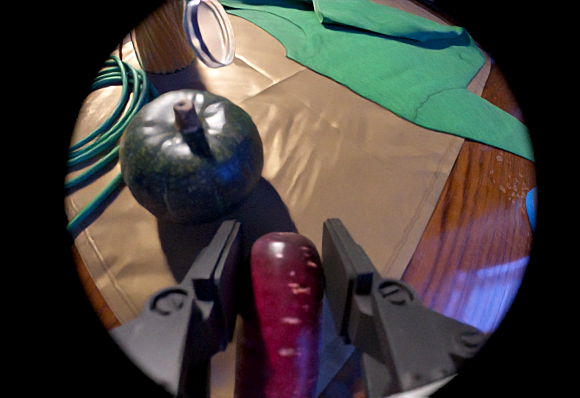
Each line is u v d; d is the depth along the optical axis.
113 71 0.155
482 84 0.283
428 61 0.263
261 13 0.241
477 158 0.192
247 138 0.094
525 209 0.177
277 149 0.149
